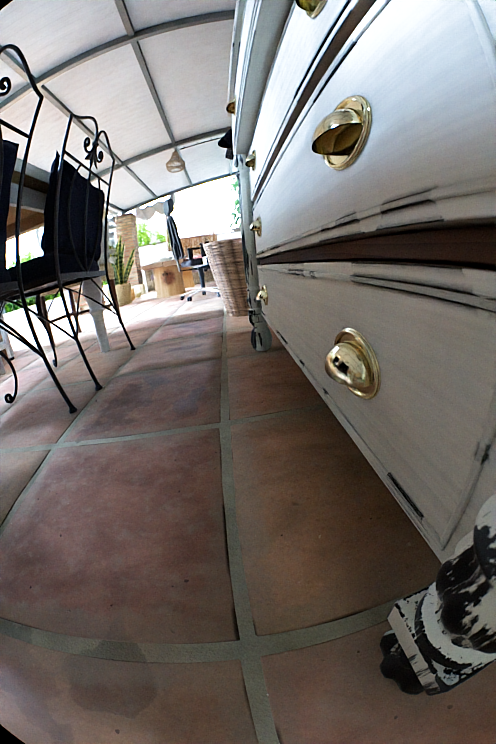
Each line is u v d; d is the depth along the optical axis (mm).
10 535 228
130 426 543
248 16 204
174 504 344
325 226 237
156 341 1247
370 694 117
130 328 1690
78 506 317
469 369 109
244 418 562
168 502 347
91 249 829
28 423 545
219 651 162
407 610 104
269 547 281
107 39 770
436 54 62
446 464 130
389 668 113
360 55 106
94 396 701
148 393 698
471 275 97
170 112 2257
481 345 99
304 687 130
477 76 53
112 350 1188
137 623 175
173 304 2705
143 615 185
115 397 685
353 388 239
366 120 127
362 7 82
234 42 325
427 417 144
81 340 1548
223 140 1807
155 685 117
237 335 1202
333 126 139
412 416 160
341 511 325
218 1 793
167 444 481
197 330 1375
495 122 58
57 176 485
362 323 209
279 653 163
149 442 487
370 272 182
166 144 3041
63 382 828
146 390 718
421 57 70
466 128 71
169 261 3566
